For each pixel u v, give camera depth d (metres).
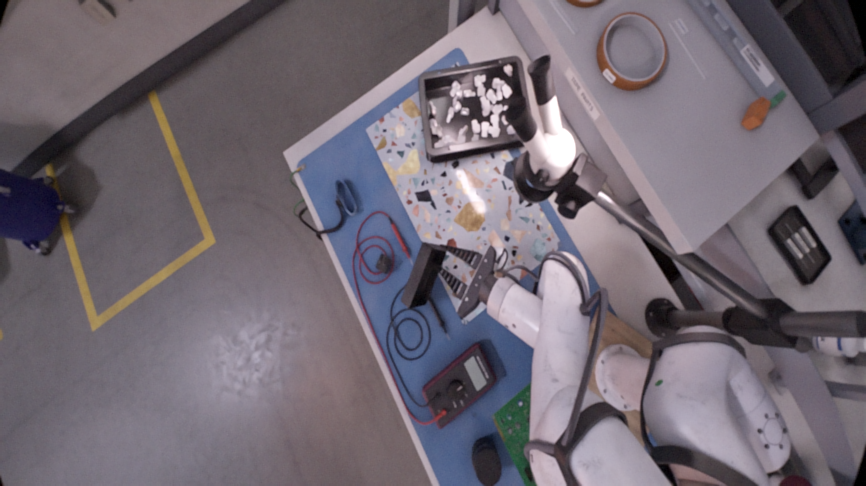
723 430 0.334
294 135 1.771
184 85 1.825
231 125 1.784
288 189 1.722
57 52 1.430
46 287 1.653
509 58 0.756
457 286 0.634
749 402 0.384
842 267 0.730
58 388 1.574
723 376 0.366
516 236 0.746
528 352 0.707
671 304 0.710
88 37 1.470
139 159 1.758
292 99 1.805
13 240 1.696
